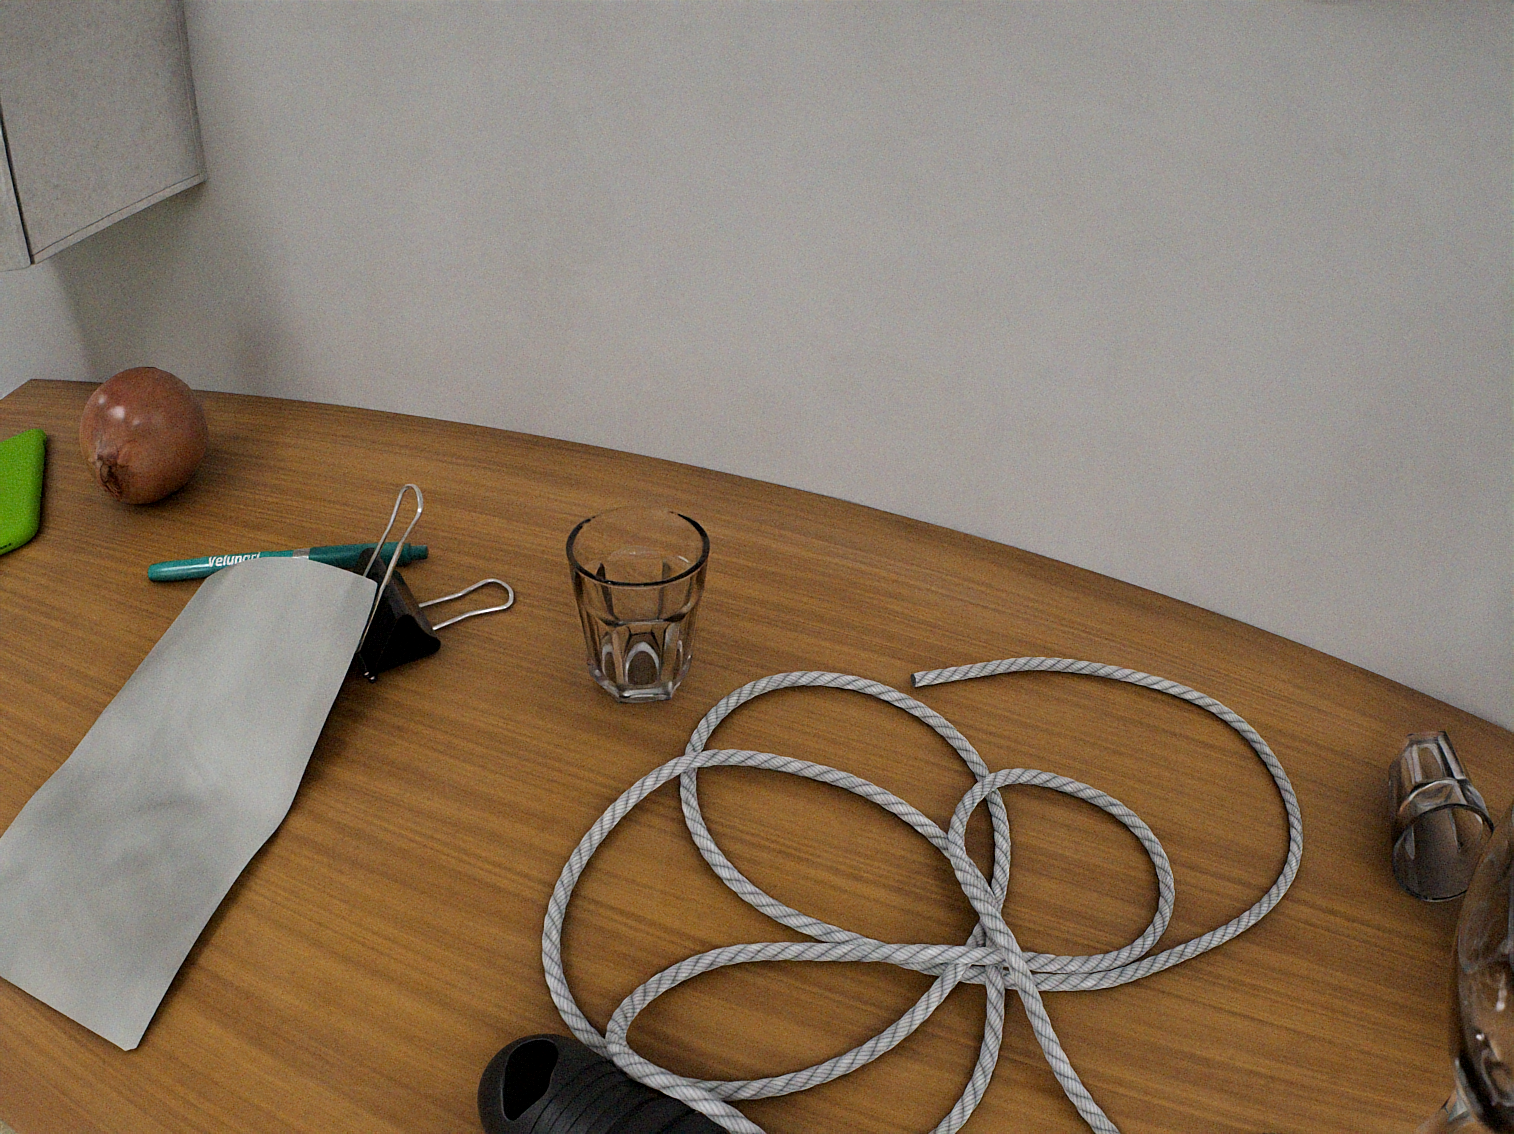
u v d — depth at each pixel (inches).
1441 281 10.01
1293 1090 9.85
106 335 22.47
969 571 16.63
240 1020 10.79
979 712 14.25
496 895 12.10
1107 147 11.47
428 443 19.72
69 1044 10.38
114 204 15.69
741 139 13.81
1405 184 9.33
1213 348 12.95
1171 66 10.04
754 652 15.11
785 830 12.78
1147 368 13.76
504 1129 8.91
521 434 19.86
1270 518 14.42
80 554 17.56
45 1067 10.13
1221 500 14.69
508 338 18.43
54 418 22.42
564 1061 9.12
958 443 16.33
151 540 17.71
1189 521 15.27
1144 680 14.52
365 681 14.73
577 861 12.15
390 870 12.34
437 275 17.89
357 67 14.81
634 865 12.41
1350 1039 10.22
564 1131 8.63
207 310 20.63
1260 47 9.10
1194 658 15.20
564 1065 9.07
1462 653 13.89
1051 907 11.88
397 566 16.72
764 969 11.38
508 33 13.55
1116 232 12.40
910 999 11.07
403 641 15.09
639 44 13.07
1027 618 15.78
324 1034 10.73
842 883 12.20
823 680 14.40
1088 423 14.95
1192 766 13.51
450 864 12.41
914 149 12.85
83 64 13.06
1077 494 15.97
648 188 15.07
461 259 17.44
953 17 10.95
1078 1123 9.87
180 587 16.57
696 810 12.71
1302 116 9.54
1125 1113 9.90
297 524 17.78
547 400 19.19
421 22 13.77
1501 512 11.81
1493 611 13.00
